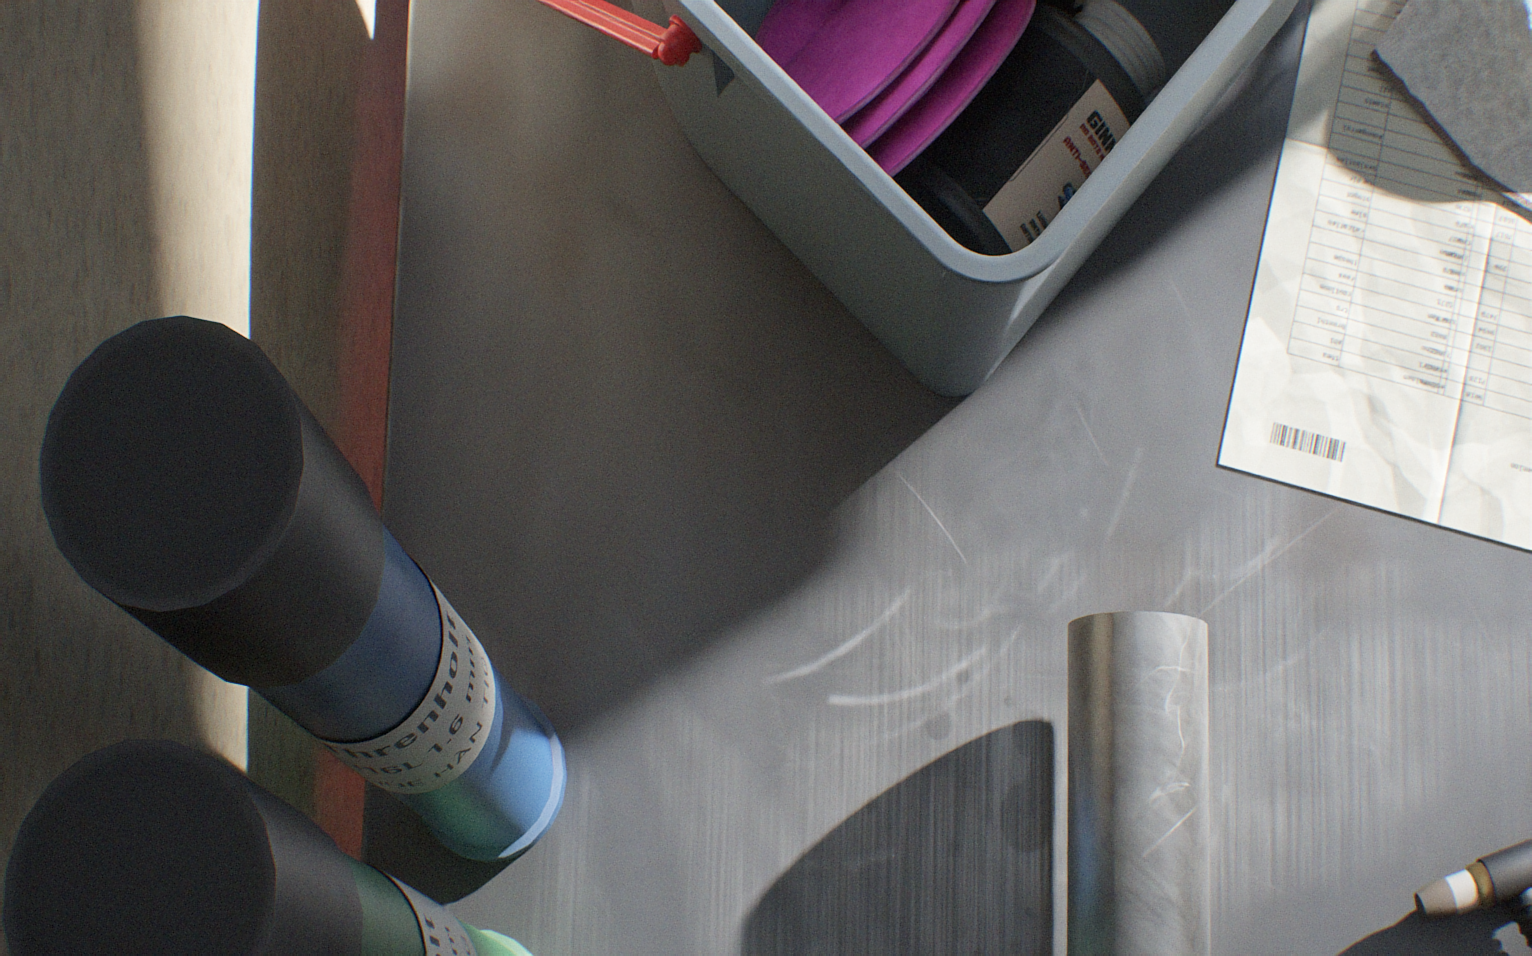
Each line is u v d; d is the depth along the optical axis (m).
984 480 1.232
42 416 0.814
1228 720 1.204
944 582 1.223
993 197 1.158
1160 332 1.243
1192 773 1.126
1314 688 1.205
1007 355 1.244
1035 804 1.200
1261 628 1.212
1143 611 1.133
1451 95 1.256
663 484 1.239
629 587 1.229
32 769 0.810
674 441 1.243
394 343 1.259
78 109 0.845
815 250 1.205
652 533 1.234
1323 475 1.224
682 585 1.228
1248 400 1.233
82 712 0.858
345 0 1.239
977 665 1.214
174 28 0.953
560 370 1.252
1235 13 0.996
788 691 1.216
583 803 1.209
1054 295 1.230
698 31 1.013
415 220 1.271
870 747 1.209
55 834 0.660
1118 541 1.223
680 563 1.230
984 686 1.212
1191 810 1.122
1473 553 1.215
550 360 1.254
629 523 1.236
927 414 1.240
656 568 1.231
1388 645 1.208
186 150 0.972
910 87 1.134
